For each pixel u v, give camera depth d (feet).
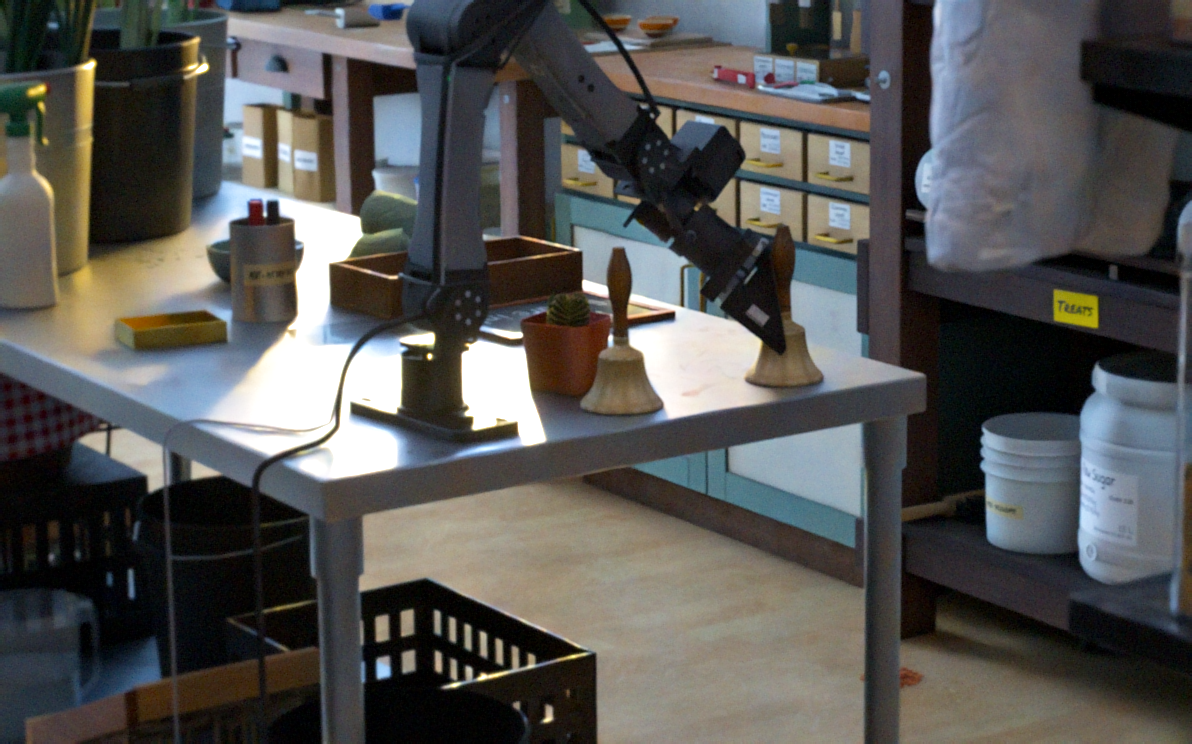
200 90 13.016
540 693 11.091
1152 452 14.340
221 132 13.279
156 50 11.911
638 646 15.939
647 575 17.291
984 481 16.908
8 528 12.703
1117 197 6.027
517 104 18.917
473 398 9.159
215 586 12.093
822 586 17.053
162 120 12.018
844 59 17.521
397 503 8.317
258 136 22.617
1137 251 6.065
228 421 8.810
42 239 10.600
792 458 17.151
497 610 11.776
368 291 10.471
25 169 10.577
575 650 11.321
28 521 12.755
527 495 19.131
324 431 8.730
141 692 10.088
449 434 8.589
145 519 12.223
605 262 18.589
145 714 10.111
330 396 9.195
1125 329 14.221
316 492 8.203
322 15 20.911
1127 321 14.202
